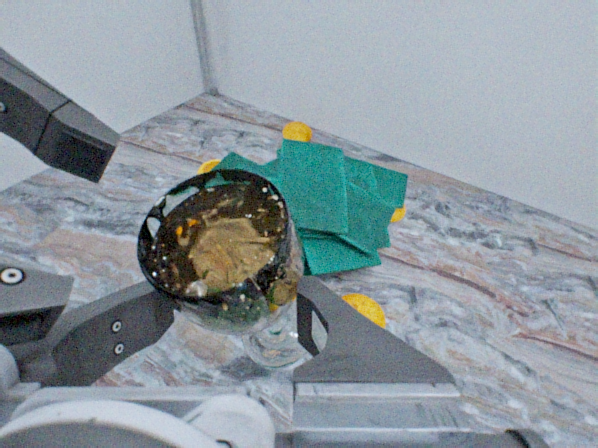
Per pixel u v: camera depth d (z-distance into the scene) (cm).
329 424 6.7
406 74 60.8
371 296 46.9
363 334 9.8
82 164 13.1
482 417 36.7
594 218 60.0
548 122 54.1
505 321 45.7
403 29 56.3
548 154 57.2
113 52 62.6
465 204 63.5
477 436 7.0
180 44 75.5
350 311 11.4
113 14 59.7
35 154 12.7
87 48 58.3
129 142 69.3
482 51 52.6
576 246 57.6
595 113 50.2
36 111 11.6
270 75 76.6
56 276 8.5
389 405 7.2
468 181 68.1
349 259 45.2
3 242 48.4
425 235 56.6
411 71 60.0
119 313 12.3
